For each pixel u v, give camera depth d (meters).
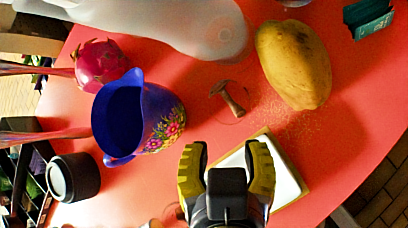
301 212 0.352
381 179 1.019
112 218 0.505
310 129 0.346
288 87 0.296
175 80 0.430
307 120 0.347
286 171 0.312
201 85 0.411
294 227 0.356
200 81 0.411
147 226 0.399
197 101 0.415
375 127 0.307
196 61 0.413
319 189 0.341
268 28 0.301
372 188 1.038
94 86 0.409
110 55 0.404
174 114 0.357
